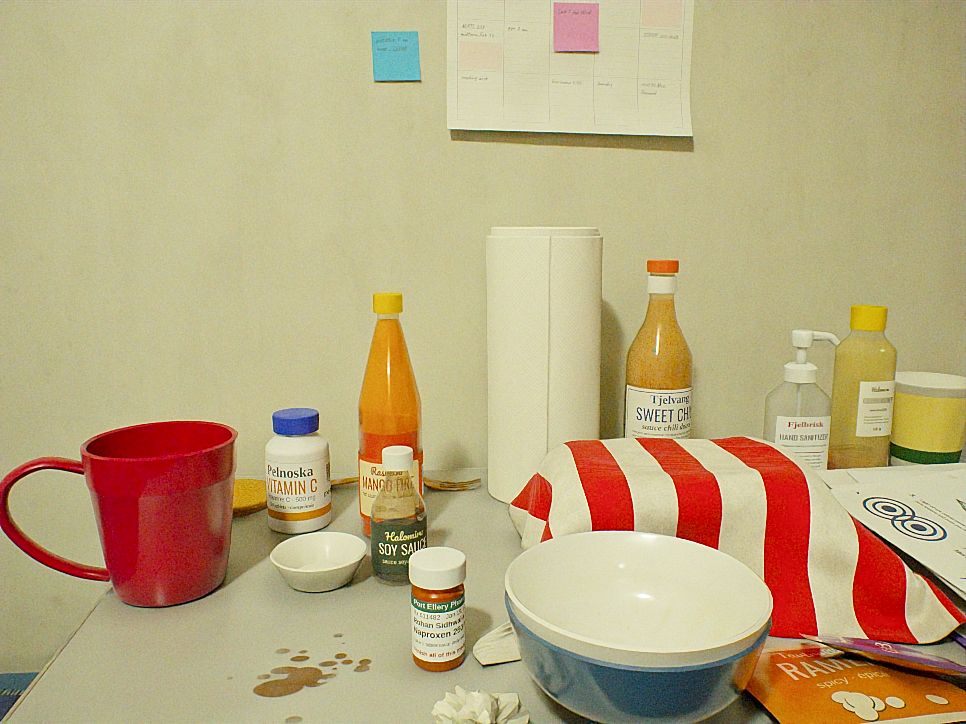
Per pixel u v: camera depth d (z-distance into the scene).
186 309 0.855
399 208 0.866
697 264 0.919
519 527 0.688
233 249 0.851
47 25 0.792
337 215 0.859
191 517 0.557
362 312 0.880
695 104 0.887
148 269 0.844
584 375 0.765
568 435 0.765
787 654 0.496
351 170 0.853
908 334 0.968
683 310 0.927
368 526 0.693
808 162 0.915
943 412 0.858
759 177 0.911
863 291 0.951
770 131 0.904
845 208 0.931
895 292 0.957
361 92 0.840
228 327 0.864
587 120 0.864
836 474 0.693
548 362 0.748
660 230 0.907
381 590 0.597
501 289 0.754
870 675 0.453
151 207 0.833
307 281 0.867
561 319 0.742
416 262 0.878
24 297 0.832
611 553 0.512
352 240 0.865
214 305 0.858
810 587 0.549
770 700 0.440
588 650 0.380
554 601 0.491
